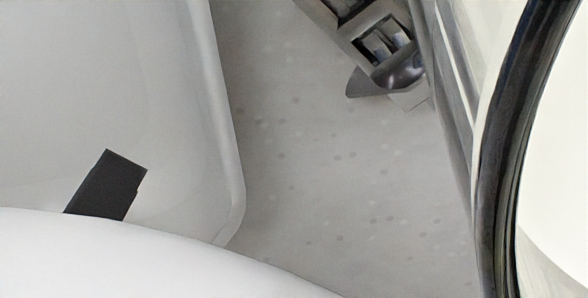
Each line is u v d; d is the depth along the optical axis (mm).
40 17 196
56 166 218
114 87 208
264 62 212
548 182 70
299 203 237
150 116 213
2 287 66
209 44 183
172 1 191
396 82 193
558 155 69
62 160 217
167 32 197
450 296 261
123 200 101
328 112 222
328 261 249
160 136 215
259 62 212
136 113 212
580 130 68
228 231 210
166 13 194
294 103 219
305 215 239
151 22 198
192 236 215
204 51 184
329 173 232
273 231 241
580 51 64
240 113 219
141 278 69
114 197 101
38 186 220
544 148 69
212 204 213
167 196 220
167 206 220
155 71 206
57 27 198
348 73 217
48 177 219
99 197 100
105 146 216
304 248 245
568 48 64
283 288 74
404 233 246
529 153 69
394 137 228
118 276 69
